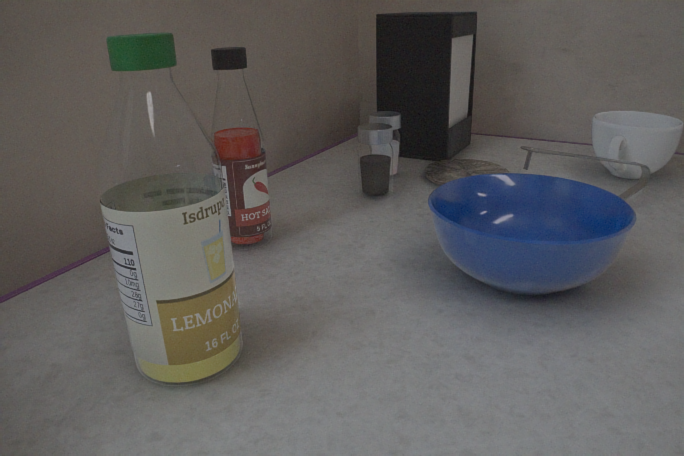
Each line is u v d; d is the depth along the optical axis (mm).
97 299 408
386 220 540
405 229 517
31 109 459
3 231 455
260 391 305
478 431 271
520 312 374
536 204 465
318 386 308
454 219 453
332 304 392
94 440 271
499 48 844
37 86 460
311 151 878
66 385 313
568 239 441
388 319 371
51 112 476
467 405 289
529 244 337
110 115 533
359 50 960
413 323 366
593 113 810
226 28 657
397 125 645
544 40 808
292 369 323
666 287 398
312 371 321
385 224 530
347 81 944
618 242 350
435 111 708
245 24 686
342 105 943
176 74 600
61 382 315
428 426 276
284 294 408
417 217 545
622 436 263
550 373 311
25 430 278
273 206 587
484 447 261
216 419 285
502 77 857
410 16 680
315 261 459
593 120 643
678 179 636
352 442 267
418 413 285
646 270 424
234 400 298
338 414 286
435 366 322
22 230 470
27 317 385
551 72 819
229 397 301
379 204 583
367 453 260
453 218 452
